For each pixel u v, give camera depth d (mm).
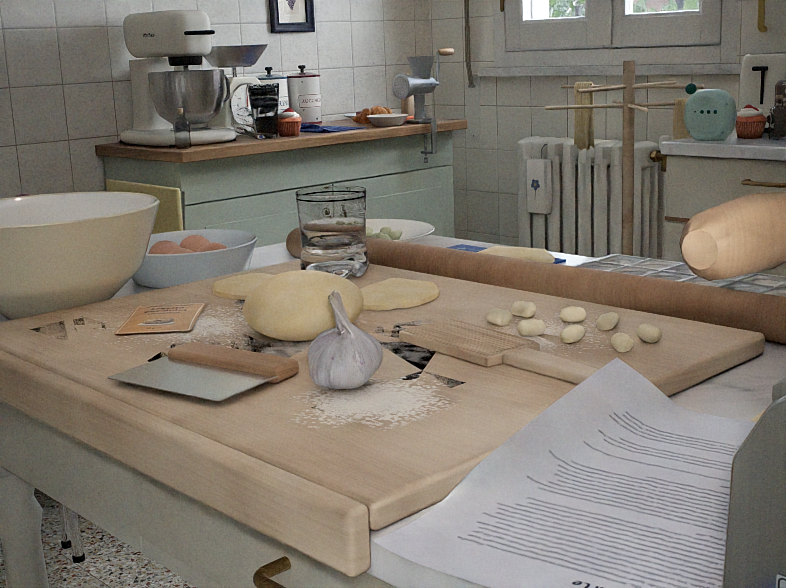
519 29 3463
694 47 3015
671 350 859
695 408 781
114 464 941
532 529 597
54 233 1035
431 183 3299
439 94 3779
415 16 3697
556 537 586
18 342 967
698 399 800
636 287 1019
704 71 2969
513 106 3542
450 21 3675
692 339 888
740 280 1128
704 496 629
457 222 3834
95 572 2332
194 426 731
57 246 1044
